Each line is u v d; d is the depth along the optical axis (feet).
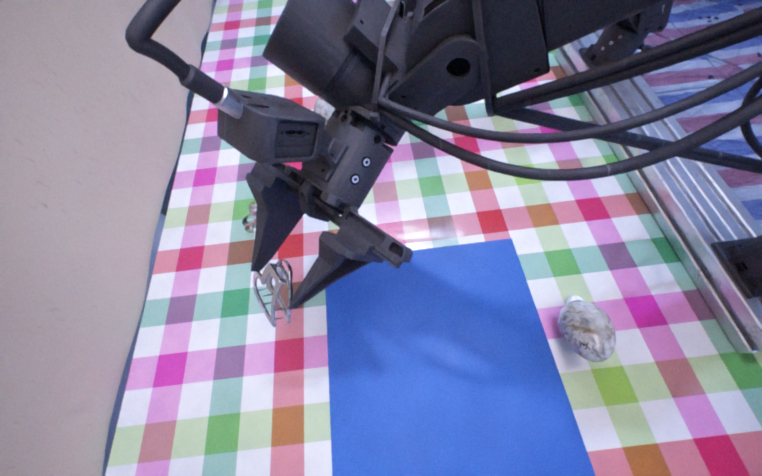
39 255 0.956
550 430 1.050
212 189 1.612
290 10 0.527
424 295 1.287
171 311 1.323
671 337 1.164
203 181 1.640
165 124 1.658
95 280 1.133
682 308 1.209
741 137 4.728
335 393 1.139
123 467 1.075
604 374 1.121
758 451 0.996
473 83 0.542
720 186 1.299
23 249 0.915
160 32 1.742
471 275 1.315
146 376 1.208
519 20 0.458
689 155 0.723
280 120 0.472
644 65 0.445
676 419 1.047
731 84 0.381
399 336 1.218
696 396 1.074
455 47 0.491
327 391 1.147
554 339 1.185
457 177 1.557
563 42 0.487
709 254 1.177
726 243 1.164
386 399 1.120
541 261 1.330
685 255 1.269
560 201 1.460
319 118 0.543
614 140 0.667
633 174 1.468
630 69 0.455
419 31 0.499
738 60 5.500
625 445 1.023
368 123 0.711
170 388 1.183
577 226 1.396
